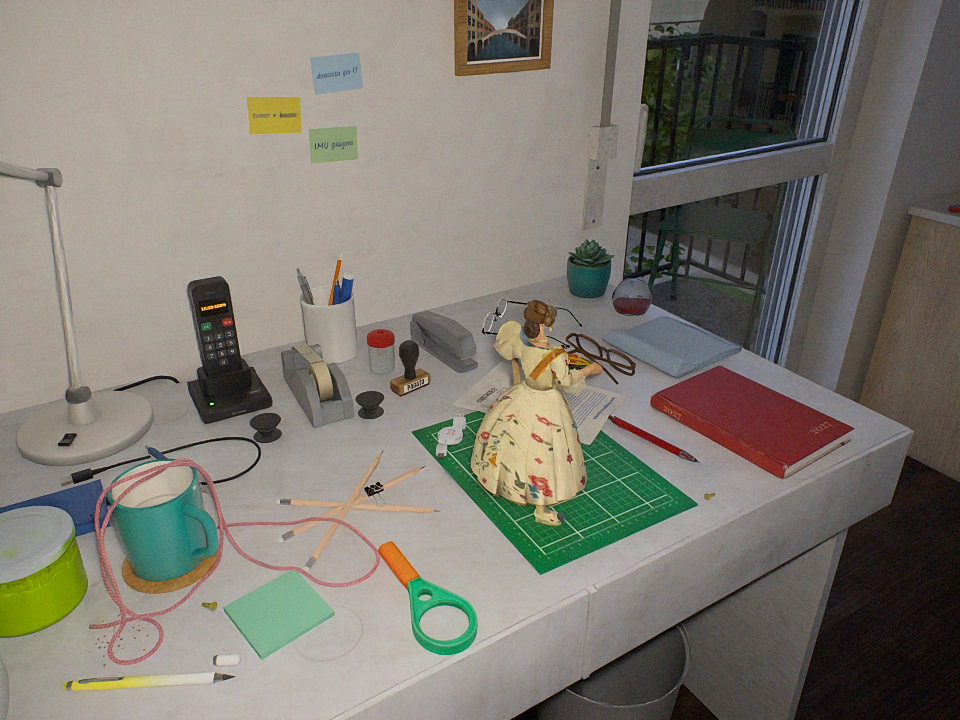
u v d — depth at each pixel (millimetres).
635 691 1443
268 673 659
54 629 704
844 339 2212
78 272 1017
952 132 2044
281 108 1071
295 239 1161
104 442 944
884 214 2032
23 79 903
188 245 1079
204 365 1042
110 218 1011
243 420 1020
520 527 821
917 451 2221
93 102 949
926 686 1544
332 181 1156
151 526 713
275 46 1035
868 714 1485
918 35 1848
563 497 767
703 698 1493
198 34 980
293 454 949
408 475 881
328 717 621
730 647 1386
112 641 686
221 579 758
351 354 1174
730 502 866
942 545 1910
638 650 1410
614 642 806
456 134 1239
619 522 829
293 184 1125
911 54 1871
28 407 1051
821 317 2258
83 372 1072
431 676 659
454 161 1257
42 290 1003
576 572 766
